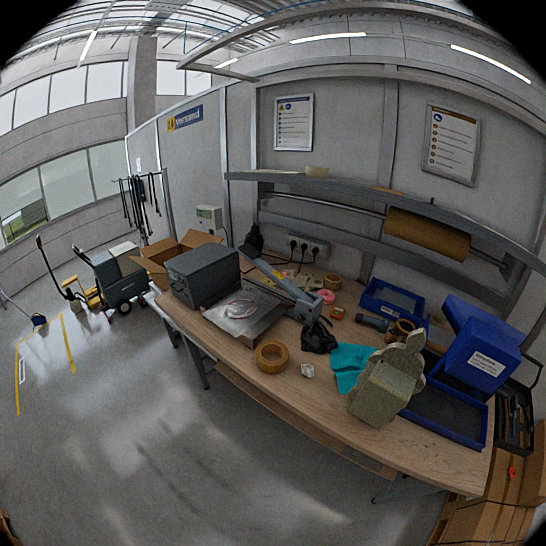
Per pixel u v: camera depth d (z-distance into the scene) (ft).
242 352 2.504
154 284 4.827
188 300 3.073
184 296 3.106
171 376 5.405
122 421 4.137
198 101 3.768
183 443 3.960
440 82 1.127
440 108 1.482
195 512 2.728
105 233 13.996
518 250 1.137
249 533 2.462
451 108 1.364
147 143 5.885
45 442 2.902
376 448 1.535
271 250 4.860
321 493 3.129
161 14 3.759
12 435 2.410
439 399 1.807
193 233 4.981
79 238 12.275
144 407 4.560
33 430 2.984
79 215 11.563
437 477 1.144
